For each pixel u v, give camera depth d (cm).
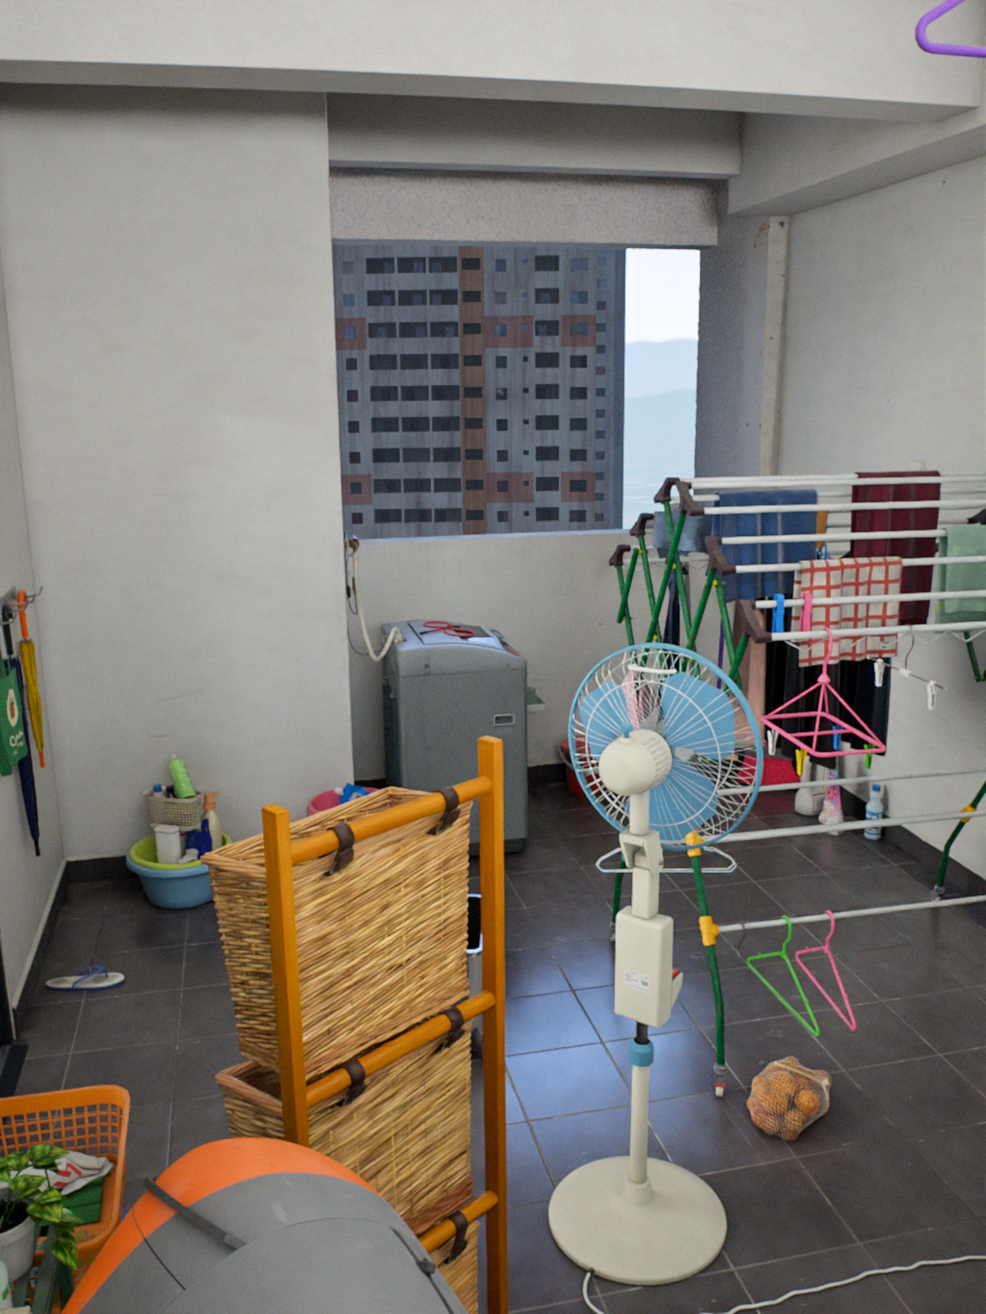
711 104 330.7
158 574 412.8
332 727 440.8
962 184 389.9
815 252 492.1
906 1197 256.6
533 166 472.1
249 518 415.6
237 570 418.9
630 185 550.8
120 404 396.6
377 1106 170.5
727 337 563.0
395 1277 40.8
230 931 163.4
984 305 383.4
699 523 334.6
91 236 382.1
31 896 363.0
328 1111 163.2
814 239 492.2
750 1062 310.9
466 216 537.0
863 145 395.2
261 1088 178.1
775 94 319.3
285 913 146.6
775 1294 229.3
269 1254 40.3
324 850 150.2
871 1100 292.9
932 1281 231.5
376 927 164.3
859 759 484.5
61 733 418.0
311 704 436.8
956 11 324.3
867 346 457.0
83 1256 183.0
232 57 285.2
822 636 254.9
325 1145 163.7
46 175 374.6
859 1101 292.5
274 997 151.6
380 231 529.9
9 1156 166.7
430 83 305.3
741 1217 251.6
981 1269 234.3
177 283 391.7
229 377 402.7
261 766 438.0
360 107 451.0
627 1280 232.3
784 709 353.3
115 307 388.9
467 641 435.5
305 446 414.2
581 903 410.1
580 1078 304.9
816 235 490.2
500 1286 194.4
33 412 390.7
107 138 376.2
